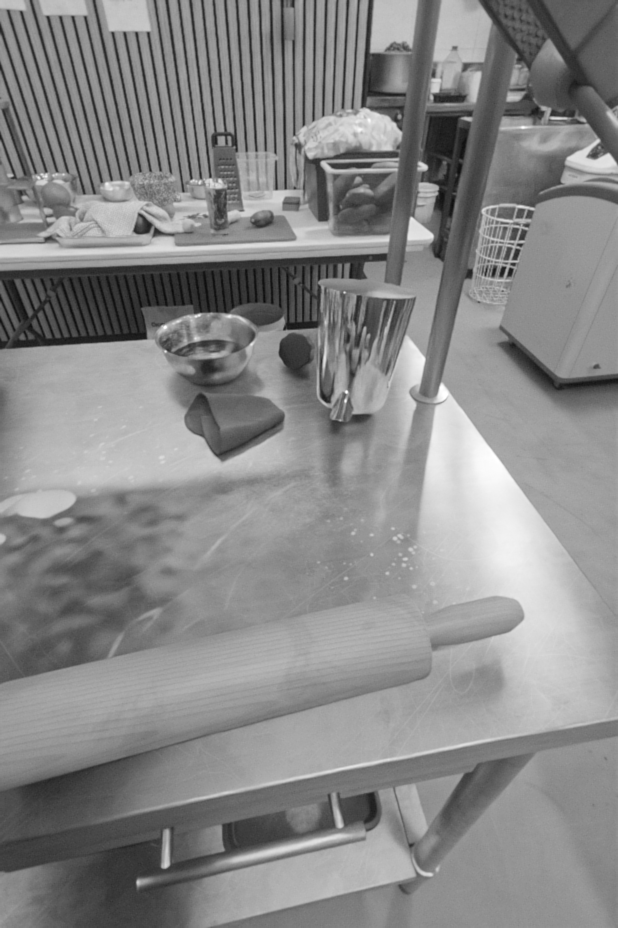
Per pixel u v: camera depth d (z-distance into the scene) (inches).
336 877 30.67
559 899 36.63
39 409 22.73
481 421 82.28
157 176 71.94
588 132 113.27
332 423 22.09
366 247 63.76
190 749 11.86
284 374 25.35
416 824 32.74
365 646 11.71
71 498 18.28
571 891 36.98
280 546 16.63
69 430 21.52
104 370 25.48
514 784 42.03
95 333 97.96
